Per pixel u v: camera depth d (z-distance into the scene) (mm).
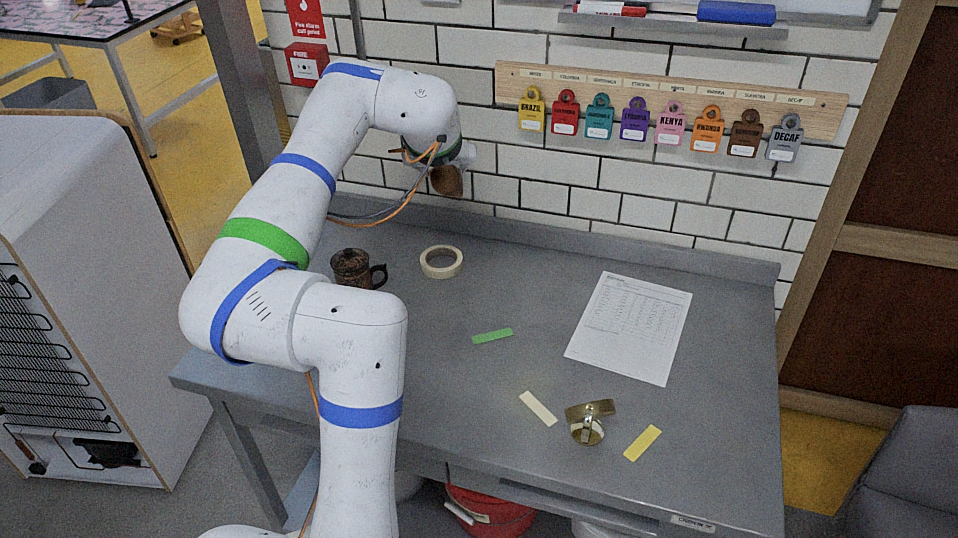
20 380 1780
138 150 1830
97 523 1993
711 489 1064
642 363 1280
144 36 5465
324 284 767
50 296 1515
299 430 1312
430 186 1612
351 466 759
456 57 1364
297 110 1592
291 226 826
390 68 1001
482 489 1270
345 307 728
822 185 1287
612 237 1510
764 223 1382
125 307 1795
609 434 1155
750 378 1243
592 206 1495
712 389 1226
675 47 1208
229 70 1326
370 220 1701
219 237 809
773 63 1170
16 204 1432
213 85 4599
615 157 1395
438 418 1196
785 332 2023
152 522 1991
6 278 1511
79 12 3646
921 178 1611
